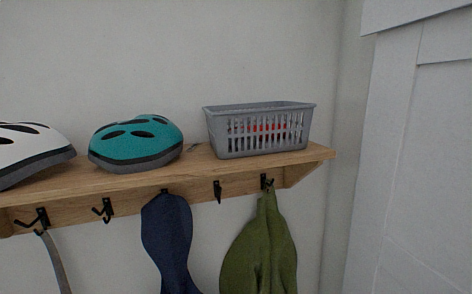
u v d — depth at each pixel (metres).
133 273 0.769
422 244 0.487
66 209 0.630
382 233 0.577
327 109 0.778
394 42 0.483
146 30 0.570
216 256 0.840
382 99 0.529
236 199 0.789
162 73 0.609
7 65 0.519
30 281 0.683
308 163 0.610
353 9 0.652
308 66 0.713
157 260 0.643
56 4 0.510
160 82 0.614
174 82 0.624
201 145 0.652
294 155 0.512
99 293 0.757
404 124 0.485
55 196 0.399
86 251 0.702
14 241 0.637
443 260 0.449
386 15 0.470
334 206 0.854
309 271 1.000
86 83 0.570
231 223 0.814
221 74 0.650
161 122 0.503
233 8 0.608
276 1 0.631
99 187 0.414
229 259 0.848
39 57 0.530
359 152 0.696
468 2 0.339
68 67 0.551
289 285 0.817
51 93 0.557
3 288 0.668
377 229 0.591
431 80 0.430
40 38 0.521
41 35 0.519
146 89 0.610
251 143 0.508
